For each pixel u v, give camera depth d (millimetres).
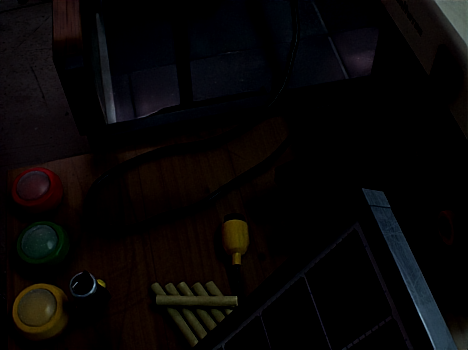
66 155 1797
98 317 628
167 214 694
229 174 736
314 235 388
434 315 310
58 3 728
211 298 611
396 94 655
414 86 603
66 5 724
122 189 730
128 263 667
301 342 388
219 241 679
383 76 682
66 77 660
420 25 554
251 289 641
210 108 780
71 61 658
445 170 570
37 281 657
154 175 741
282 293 413
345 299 357
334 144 758
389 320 324
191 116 773
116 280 654
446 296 622
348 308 354
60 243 654
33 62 2070
